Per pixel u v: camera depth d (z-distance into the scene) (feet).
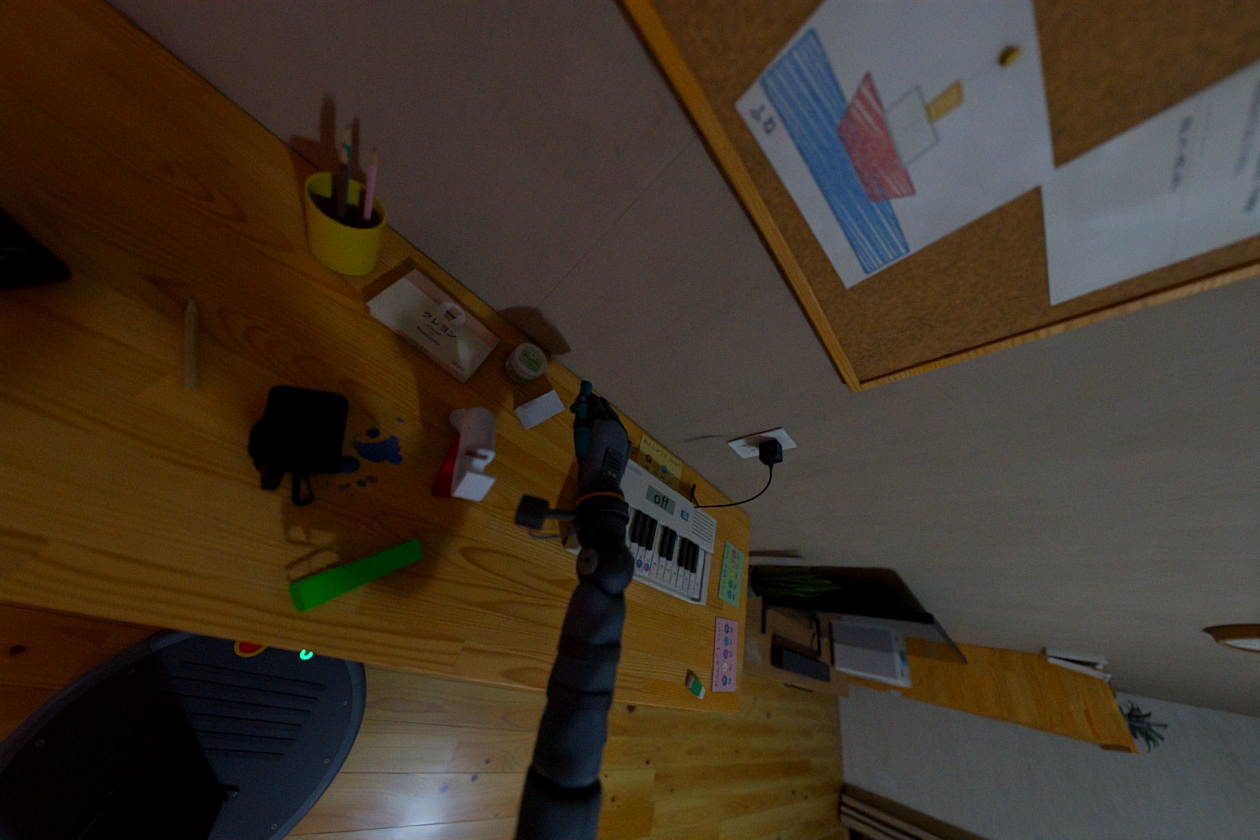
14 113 0.795
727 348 1.559
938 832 6.700
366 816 2.390
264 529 0.947
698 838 4.499
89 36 0.919
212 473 0.901
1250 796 4.782
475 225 1.343
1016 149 0.747
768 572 3.885
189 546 0.840
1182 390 1.136
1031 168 0.766
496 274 1.531
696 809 4.609
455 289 1.591
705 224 1.126
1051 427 1.428
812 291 1.172
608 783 3.802
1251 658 3.036
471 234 1.383
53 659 1.707
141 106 0.966
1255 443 1.223
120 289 0.858
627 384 1.976
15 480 0.687
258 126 1.173
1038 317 1.040
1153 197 0.746
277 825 1.703
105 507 0.762
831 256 1.063
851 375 1.427
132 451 0.811
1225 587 2.119
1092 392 1.239
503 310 1.717
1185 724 5.447
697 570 2.135
